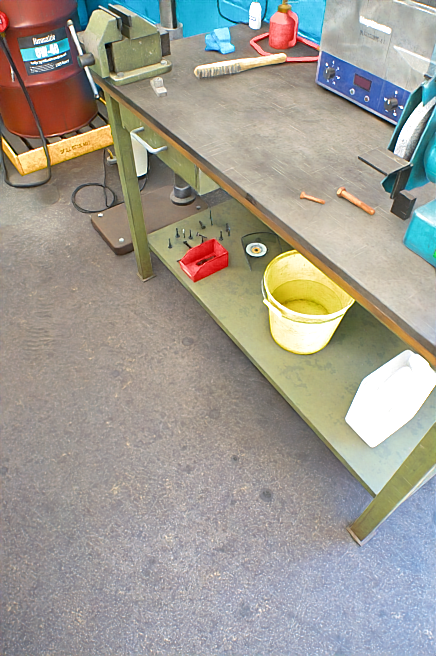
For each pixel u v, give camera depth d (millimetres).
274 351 1552
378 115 1119
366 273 793
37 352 1805
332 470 1495
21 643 1197
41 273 2084
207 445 1555
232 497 1444
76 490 1461
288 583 1288
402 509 1412
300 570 1309
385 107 1066
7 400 1670
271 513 1411
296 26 1343
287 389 1458
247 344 1571
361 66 1092
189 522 1397
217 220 1992
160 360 1776
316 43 1490
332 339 1581
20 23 2150
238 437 1572
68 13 2267
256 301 1694
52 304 1964
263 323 1628
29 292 2010
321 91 1236
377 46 1030
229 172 990
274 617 1235
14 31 2169
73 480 1482
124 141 1537
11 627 1221
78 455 1536
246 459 1522
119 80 1255
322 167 1000
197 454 1535
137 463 1517
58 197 2448
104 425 1605
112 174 2577
